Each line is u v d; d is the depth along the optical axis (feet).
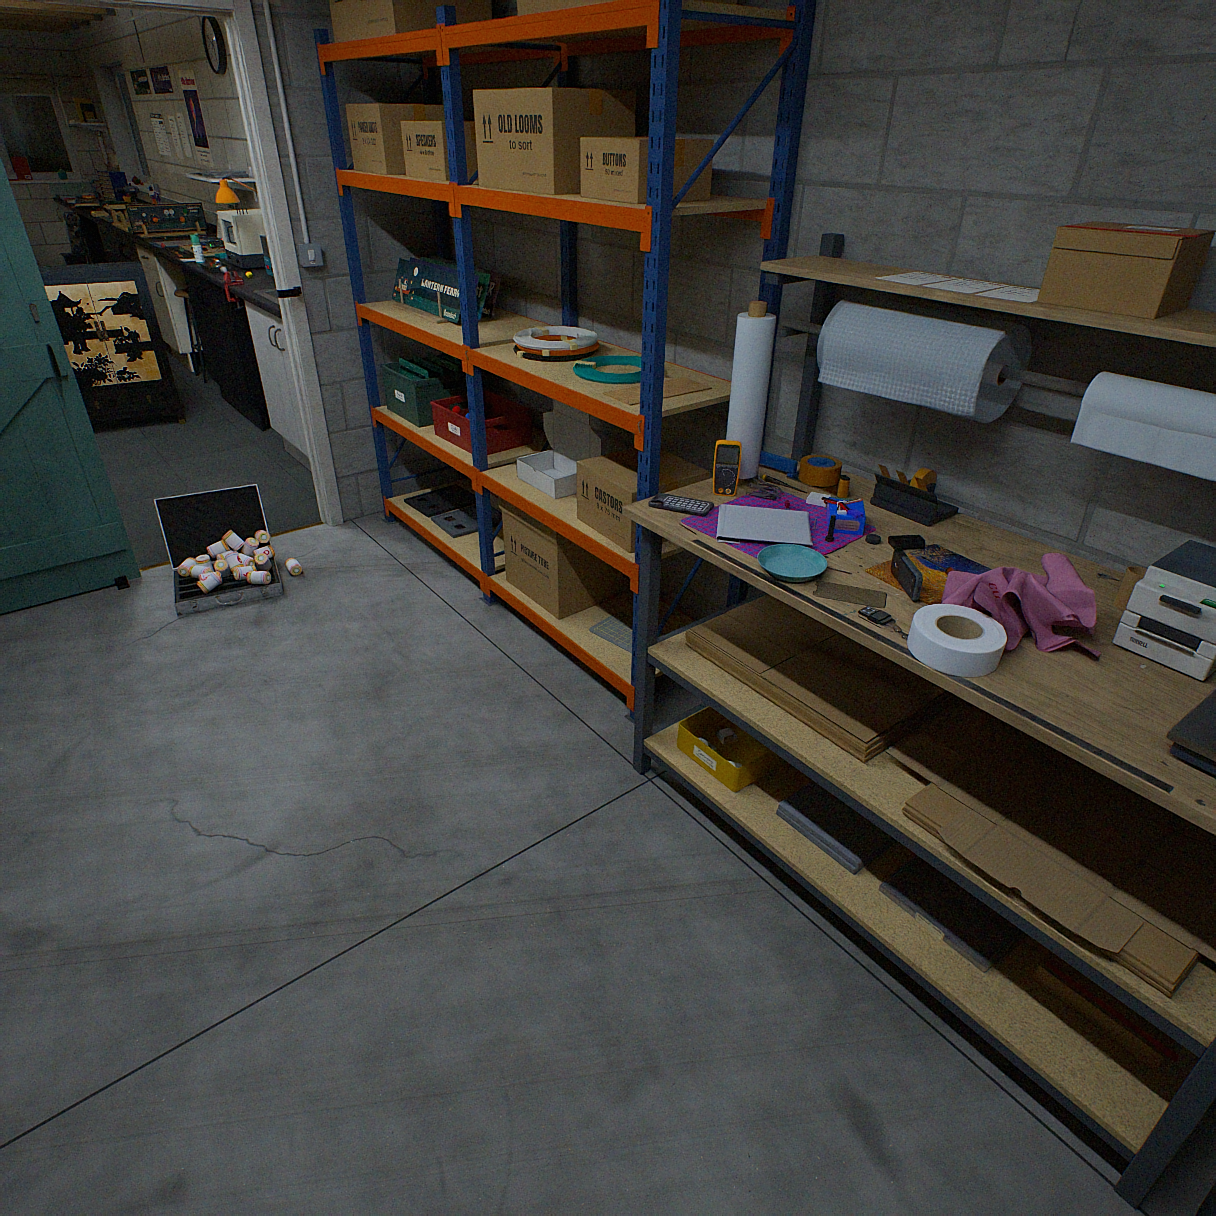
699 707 8.260
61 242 29.560
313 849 7.129
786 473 7.212
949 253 5.952
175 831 7.302
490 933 6.405
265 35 9.704
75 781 7.844
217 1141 5.110
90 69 26.614
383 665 9.536
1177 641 4.596
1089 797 5.453
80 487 10.338
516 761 8.122
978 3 5.315
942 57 5.587
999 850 5.047
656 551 6.719
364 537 12.460
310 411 11.827
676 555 9.666
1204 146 4.626
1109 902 4.722
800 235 6.918
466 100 10.247
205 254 17.425
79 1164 5.002
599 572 9.736
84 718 8.663
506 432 10.331
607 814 7.510
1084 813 5.326
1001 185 5.531
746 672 6.634
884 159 6.133
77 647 9.817
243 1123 5.199
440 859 7.040
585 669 9.497
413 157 9.147
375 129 9.479
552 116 6.982
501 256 10.693
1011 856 5.007
